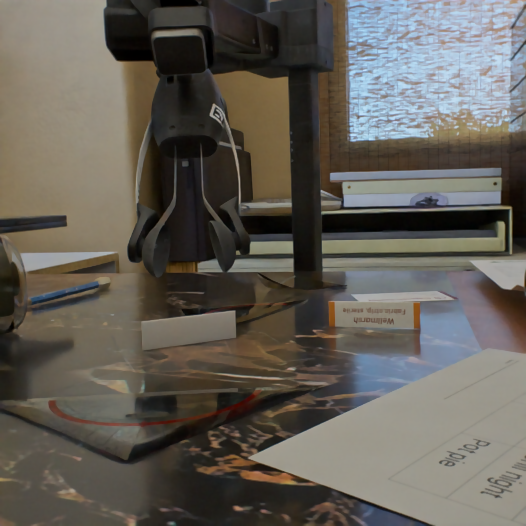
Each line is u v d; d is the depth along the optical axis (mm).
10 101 1339
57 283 820
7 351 445
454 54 1645
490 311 544
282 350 419
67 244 1344
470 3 1628
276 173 1789
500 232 1263
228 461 248
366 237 1329
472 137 1653
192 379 360
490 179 1375
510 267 703
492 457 244
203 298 643
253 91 1781
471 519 200
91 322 538
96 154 1313
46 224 744
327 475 231
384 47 1677
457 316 513
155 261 501
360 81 1695
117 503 218
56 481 238
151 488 228
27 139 1340
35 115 1331
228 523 202
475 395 317
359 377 353
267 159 1791
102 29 1286
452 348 411
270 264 1290
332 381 347
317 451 252
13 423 301
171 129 561
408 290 653
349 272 814
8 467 252
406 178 1413
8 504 222
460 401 308
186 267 1393
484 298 608
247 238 486
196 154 572
